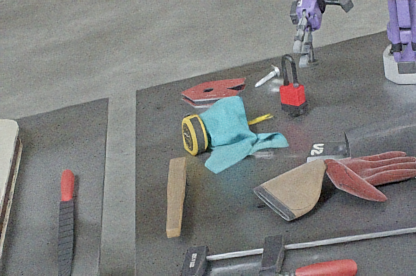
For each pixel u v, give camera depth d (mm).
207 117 2414
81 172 2460
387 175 2094
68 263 2092
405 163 2119
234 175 2285
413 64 2348
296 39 2501
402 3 2466
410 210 2008
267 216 2103
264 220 2091
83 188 2385
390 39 2515
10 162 2464
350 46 2781
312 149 2287
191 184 2291
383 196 2038
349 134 2179
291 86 2461
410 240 1918
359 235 1937
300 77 2672
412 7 2317
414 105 2396
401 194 2067
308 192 2091
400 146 2166
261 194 2153
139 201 2273
